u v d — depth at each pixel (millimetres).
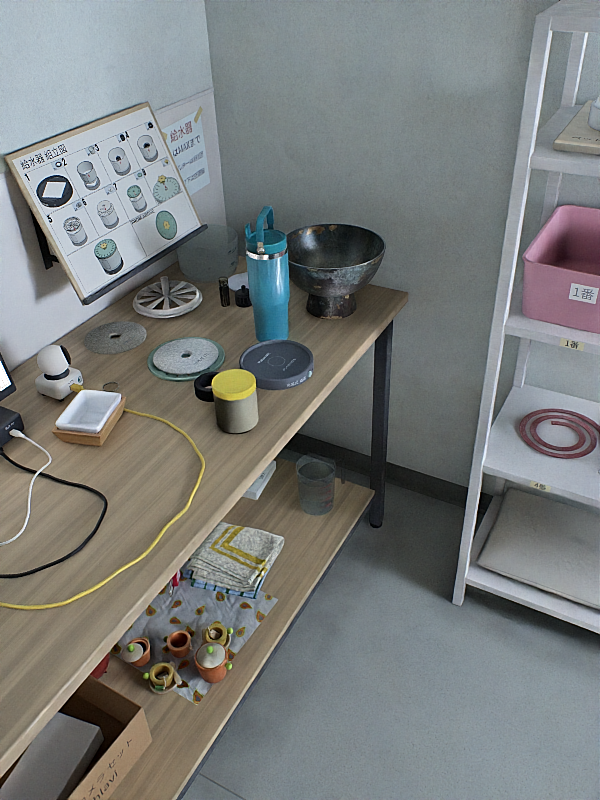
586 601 1795
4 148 1403
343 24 1670
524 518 1985
